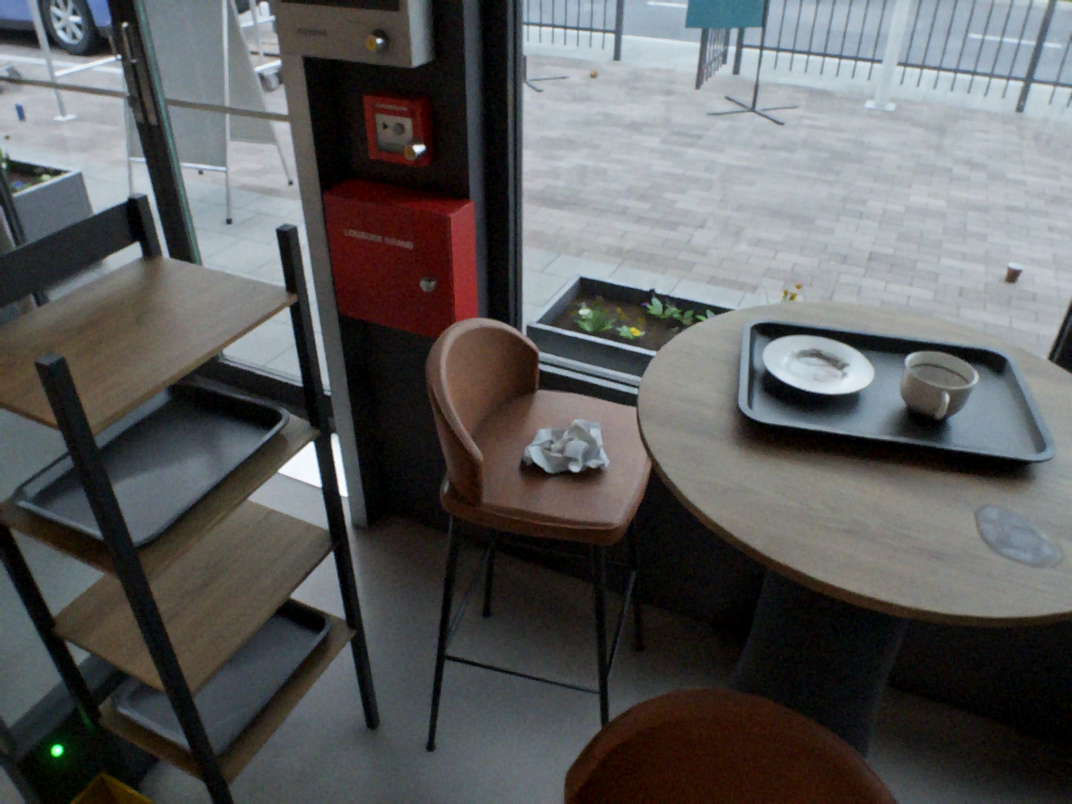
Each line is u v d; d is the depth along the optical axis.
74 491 1.222
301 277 1.217
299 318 1.244
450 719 1.875
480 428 1.552
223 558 1.461
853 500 0.925
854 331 1.192
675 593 2.103
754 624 1.304
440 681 1.689
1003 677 1.793
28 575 1.255
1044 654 1.716
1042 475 0.962
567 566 2.228
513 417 1.581
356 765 1.777
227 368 2.930
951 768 1.773
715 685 1.956
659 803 0.910
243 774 1.754
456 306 1.803
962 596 0.806
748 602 2.009
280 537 1.507
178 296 1.211
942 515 0.904
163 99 2.416
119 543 1.021
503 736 1.841
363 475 2.288
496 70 1.667
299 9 1.589
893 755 1.801
